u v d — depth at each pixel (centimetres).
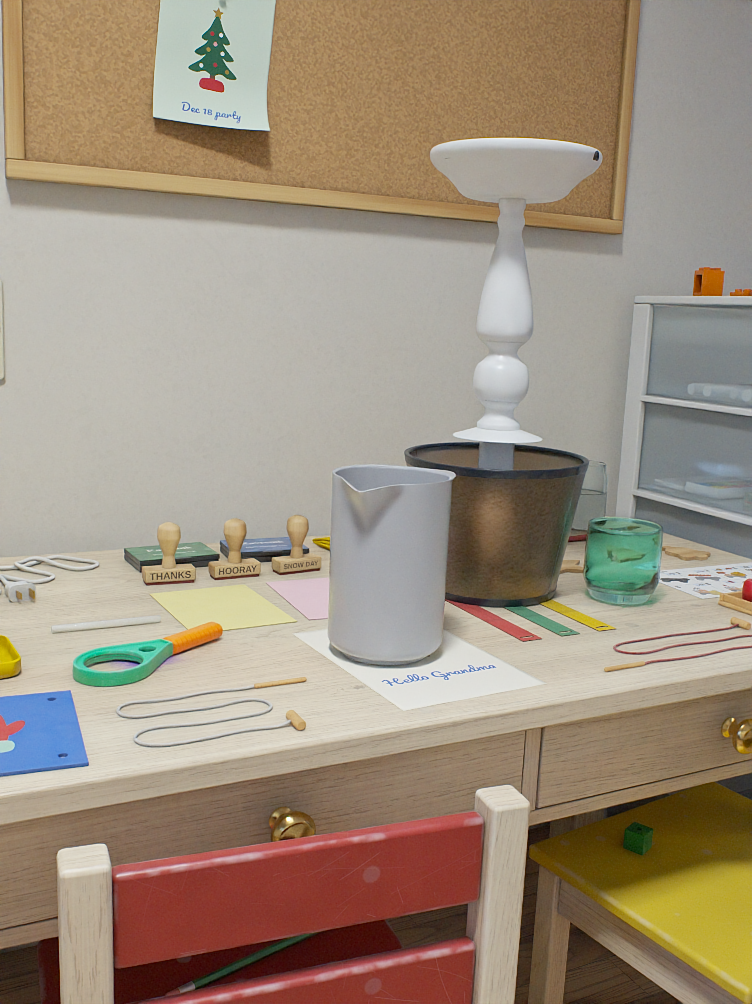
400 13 127.7
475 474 98.4
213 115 118.3
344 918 60.3
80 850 54.9
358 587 82.8
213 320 125.7
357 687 79.7
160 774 64.4
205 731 70.2
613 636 95.3
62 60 110.8
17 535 119.8
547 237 145.9
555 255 147.1
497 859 62.6
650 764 90.1
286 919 58.8
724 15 152.9
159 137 117.1
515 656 88.6
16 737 67.2
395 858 60.7
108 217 117.6
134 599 100.9
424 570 82.8
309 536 132.5
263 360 129.7
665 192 154.1
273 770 68.1
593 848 102.6
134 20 113.4
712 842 104.7
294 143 124.6
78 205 115.8
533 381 149.6
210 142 119.9
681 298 141.1
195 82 117.7
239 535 109.2
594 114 143.9
